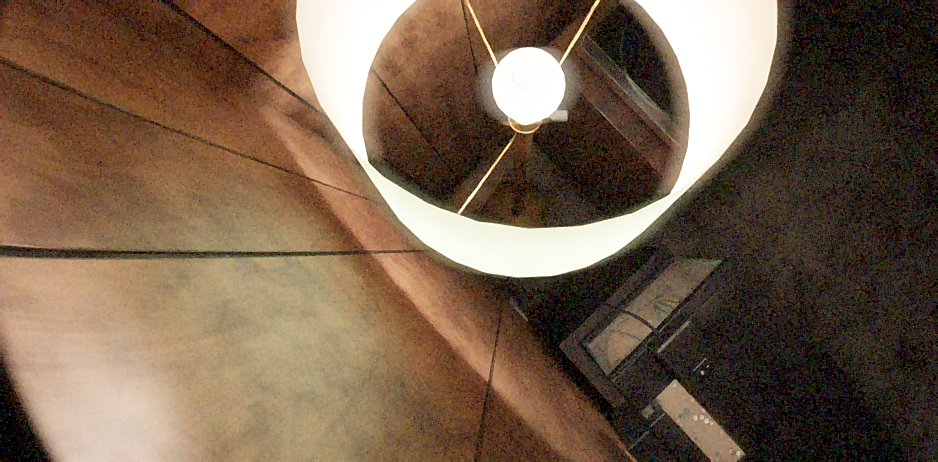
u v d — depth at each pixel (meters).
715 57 0.357
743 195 1.796
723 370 0.667
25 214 0.120
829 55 1.893
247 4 0.412
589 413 0.898
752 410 0.658
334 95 0.317
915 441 1.636
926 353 1.695
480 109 1.238
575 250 0.296
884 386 1.676
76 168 0.159
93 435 0.093
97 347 0.114
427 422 0.266
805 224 1.779
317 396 0.193
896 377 1.681
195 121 0.307
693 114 0.441
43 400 0.086
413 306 0.435
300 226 0.338
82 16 0.252
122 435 0.101
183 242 0.192
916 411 1.657
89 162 0.169
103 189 0.166
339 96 0.342
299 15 0.239
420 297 0.484
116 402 0.107
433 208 0.224
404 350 0.327
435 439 0.257
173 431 0.117
